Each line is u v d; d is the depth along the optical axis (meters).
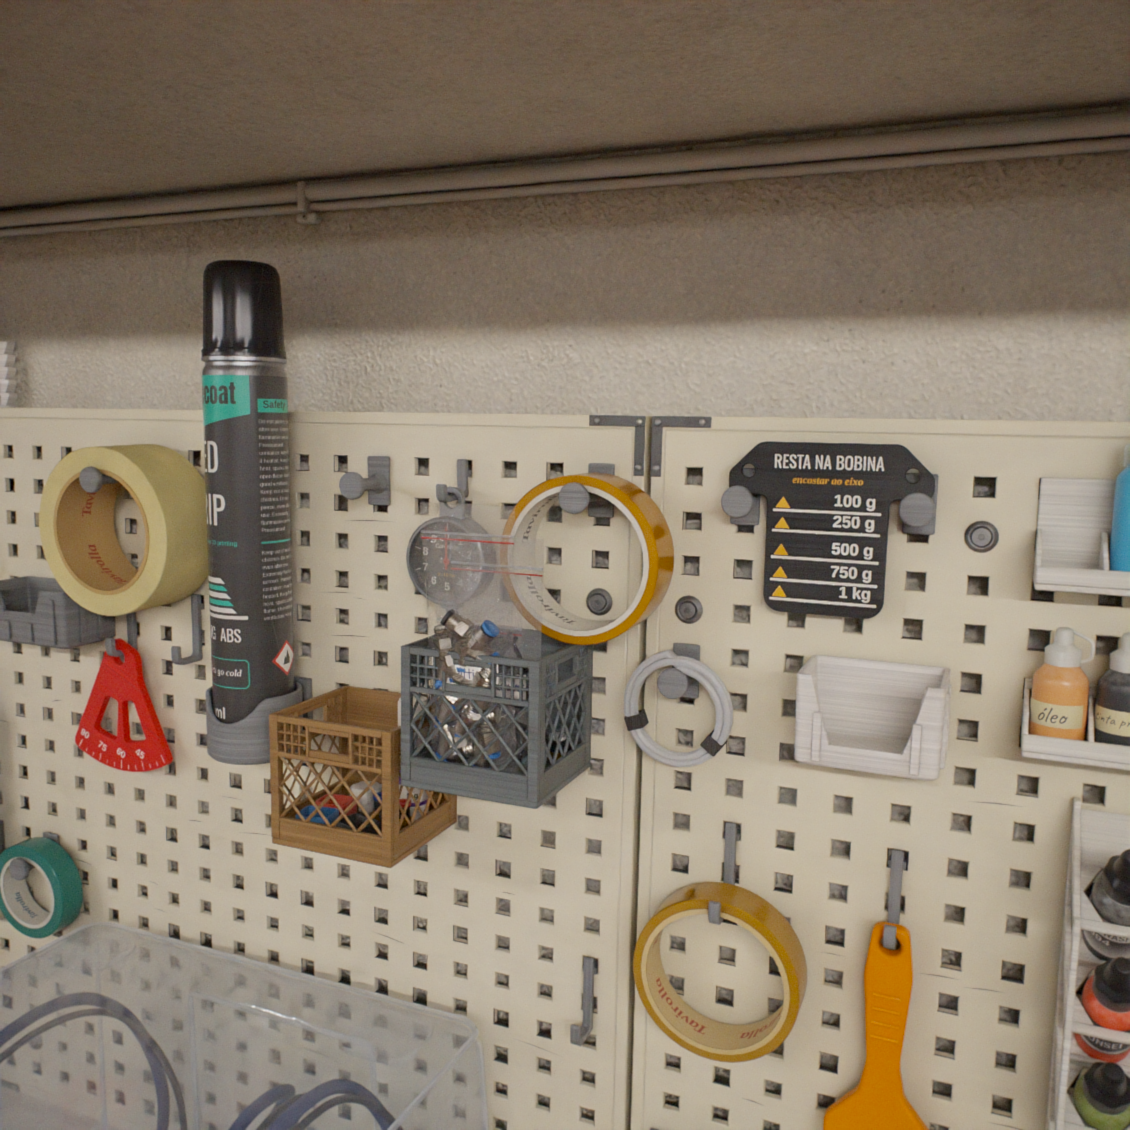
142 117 0.542
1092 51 0.426
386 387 0.670
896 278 0.542
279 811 0.616
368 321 0.670
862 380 0.554
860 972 0.567
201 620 0.723
